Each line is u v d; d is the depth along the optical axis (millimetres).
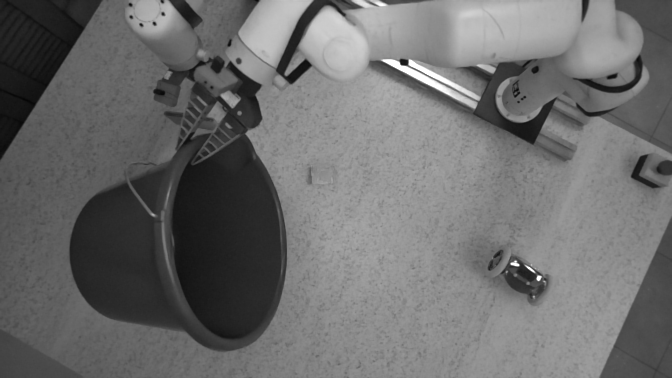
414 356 1107
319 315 1116
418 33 573
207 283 830
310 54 516
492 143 1170
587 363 1109
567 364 1108
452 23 506
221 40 1196
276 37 513
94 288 632
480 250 1138
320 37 503
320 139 1167
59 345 1101
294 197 1149
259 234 849
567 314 1122
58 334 1104
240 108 569
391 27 595
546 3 495
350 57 504
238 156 778
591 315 1122
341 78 522
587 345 1114
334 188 1153
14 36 1239
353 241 1138
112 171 1152
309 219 1143
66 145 1159
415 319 1117
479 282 1129
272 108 1175
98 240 616
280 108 1176
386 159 1163
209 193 834
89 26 1196
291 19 502
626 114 1909
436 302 1122
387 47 611
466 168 1162
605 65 577
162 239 531
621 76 718
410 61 1152
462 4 508
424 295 1124
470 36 506
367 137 1169
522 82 1002
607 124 1179
